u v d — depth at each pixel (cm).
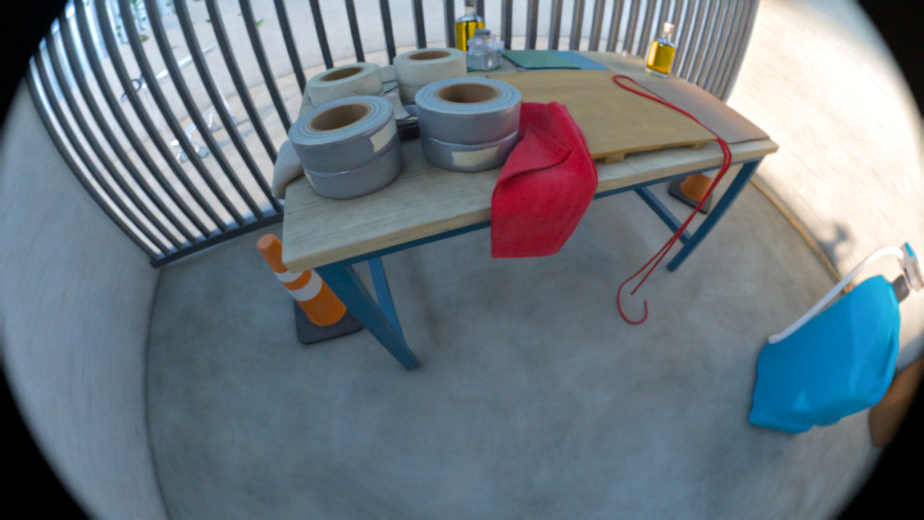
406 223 36.1
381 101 37.1
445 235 42.6
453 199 38.4
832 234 104.9
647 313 102.2
